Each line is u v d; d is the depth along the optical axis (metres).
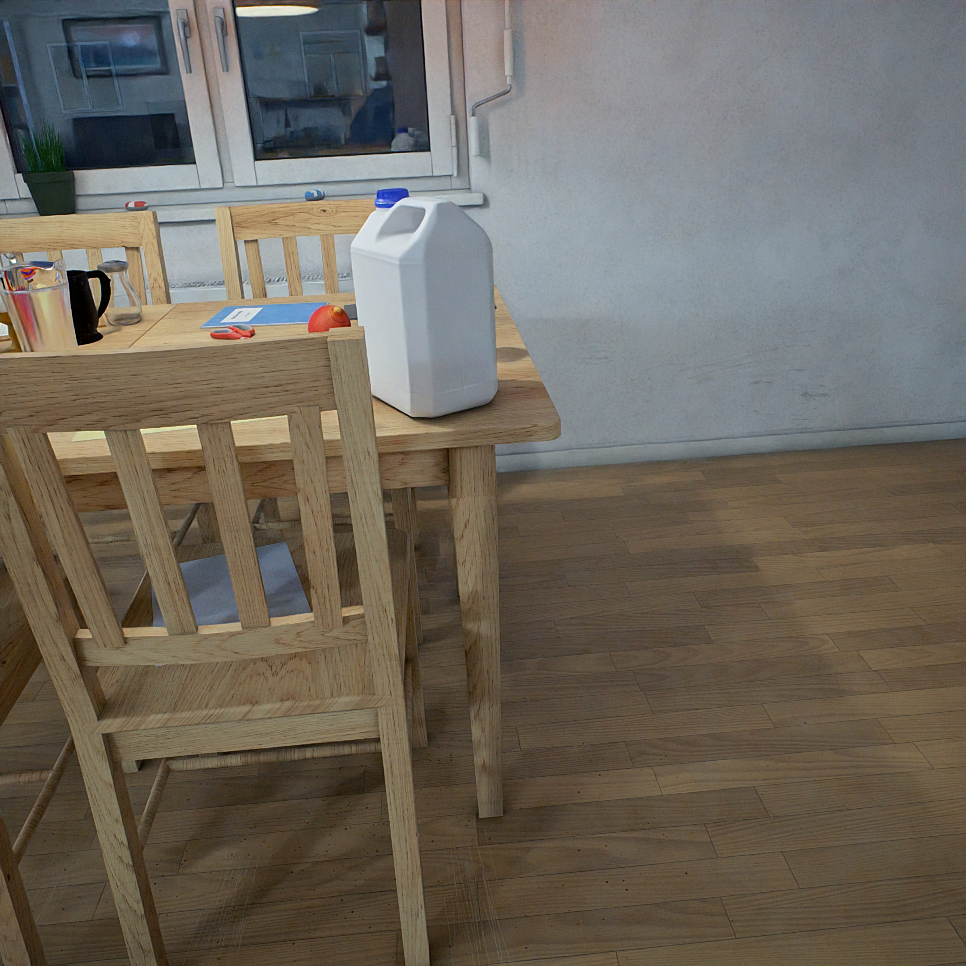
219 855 1.392
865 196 2.496
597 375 2.659
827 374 2.720
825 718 1.625
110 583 2.219
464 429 1.064
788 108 2.378
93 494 1.140
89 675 1.006
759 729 1.606
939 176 2.489
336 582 0.950
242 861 1.379
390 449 1.065
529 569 2.187
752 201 2.476
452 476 1.157
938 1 2.296
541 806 1.457
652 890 1.294
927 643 1.825
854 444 2.818
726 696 1.697
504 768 1.543
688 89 2.337
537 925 1.248
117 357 0.789
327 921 1.270
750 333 2.642
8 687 1.160
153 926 1.151
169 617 0.955
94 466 1.044
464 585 1.233
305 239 2.420
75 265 2.399
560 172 2.400
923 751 1.534
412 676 1.530
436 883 1.323
